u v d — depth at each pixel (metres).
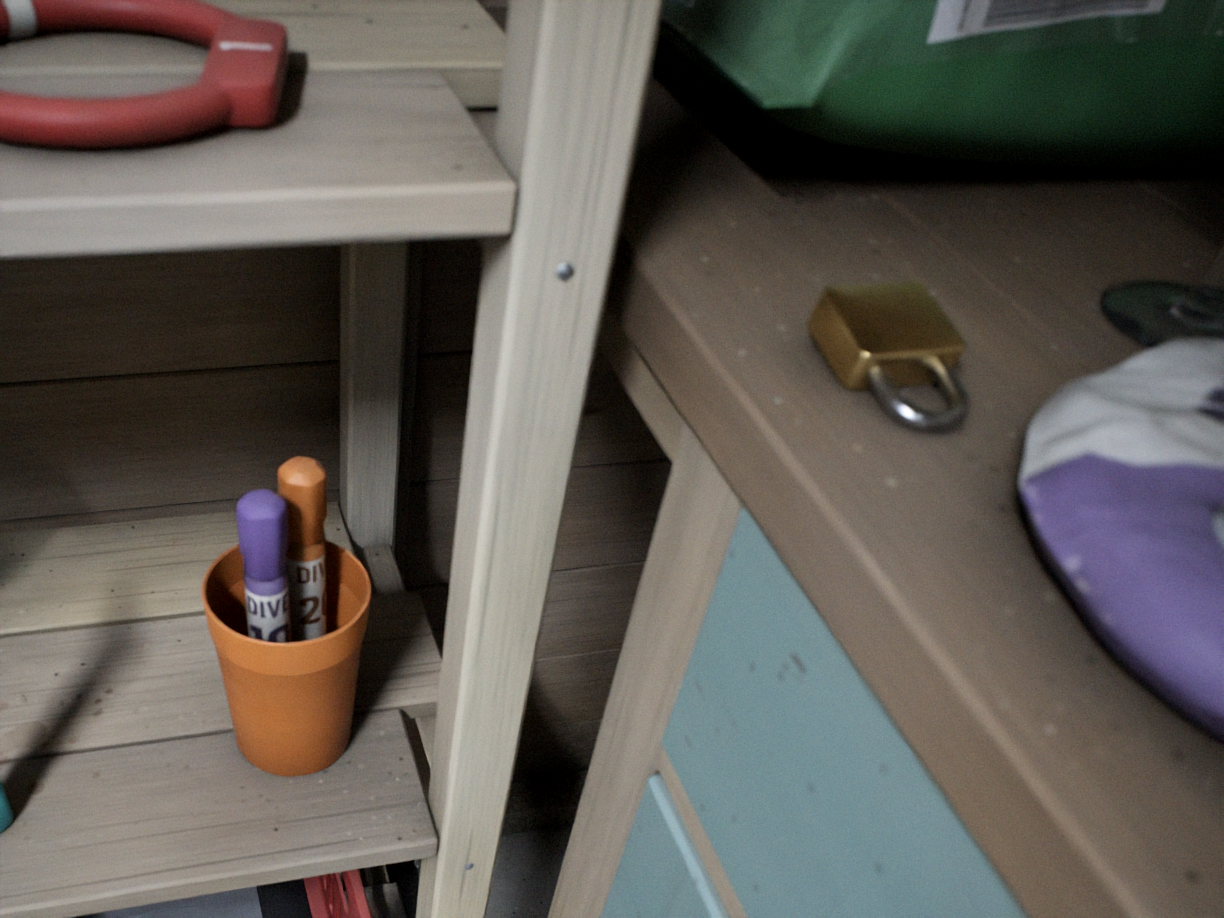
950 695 0.275
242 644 0.571
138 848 0.622
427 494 0.933
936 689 0.280
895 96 0.406
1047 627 0.287
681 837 0.481
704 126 0.514
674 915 0.495
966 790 0.274
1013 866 0.261
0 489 0.831
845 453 0.336
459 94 0.440
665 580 0.466
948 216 0.462
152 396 0.803
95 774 0.656
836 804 0.353
